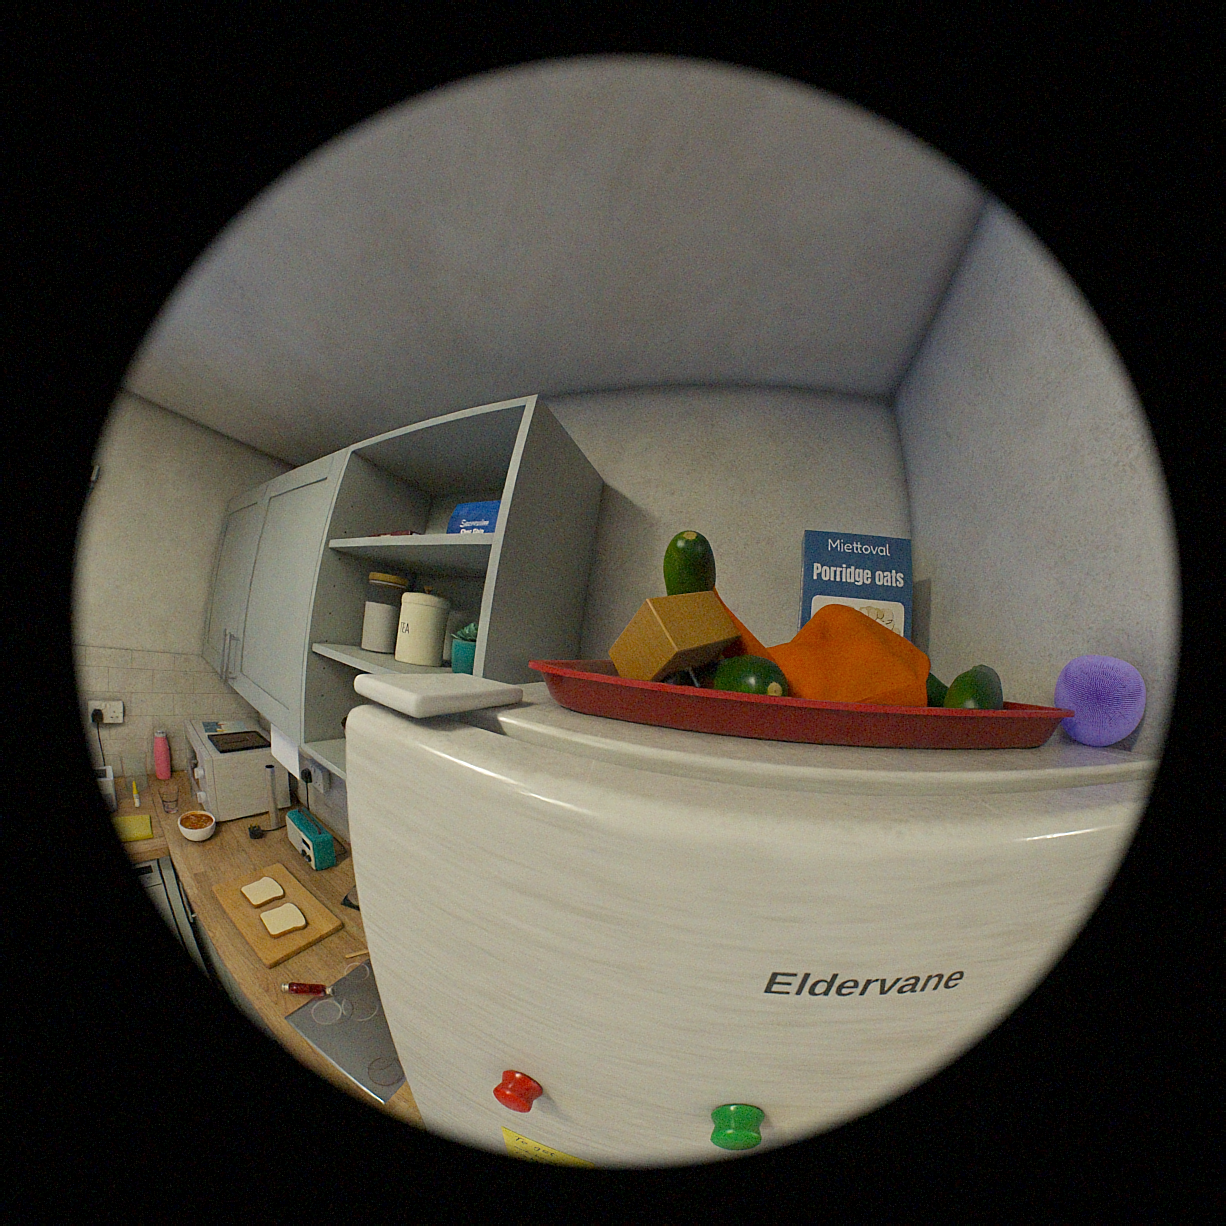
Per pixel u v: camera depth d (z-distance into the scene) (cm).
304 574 65.8
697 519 76.0
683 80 14.9
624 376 80.6
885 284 37.9
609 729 20.9
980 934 6.6
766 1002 8.6
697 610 30.7
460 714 21.0
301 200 22.8
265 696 68.0
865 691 23.4
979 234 20.3
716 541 74.4
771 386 74.9
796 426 72.3
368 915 14.2
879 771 14.6
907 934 7.7
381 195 27.6
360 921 62.6
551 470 59.6
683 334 63.7
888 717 18.5
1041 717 14.4
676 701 22.0
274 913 47.7
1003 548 32.7
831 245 34.7
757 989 8.8
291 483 76.2
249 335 48.3
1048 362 18.5
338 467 67.2
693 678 31.0
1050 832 6.6
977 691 18.0
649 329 63.6
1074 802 7.3
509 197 33.0
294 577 68.8
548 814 12.0
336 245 34.4
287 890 58.3
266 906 48.9
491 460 72.8
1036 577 26.2
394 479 81.1
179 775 75.4
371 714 15.9
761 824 10.6
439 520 94.0
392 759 14.4
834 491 68.5
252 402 76.3
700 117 19.7
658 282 50.7
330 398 84.1
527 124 21.1
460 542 53.0
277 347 56.0
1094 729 12.8
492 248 43.0
